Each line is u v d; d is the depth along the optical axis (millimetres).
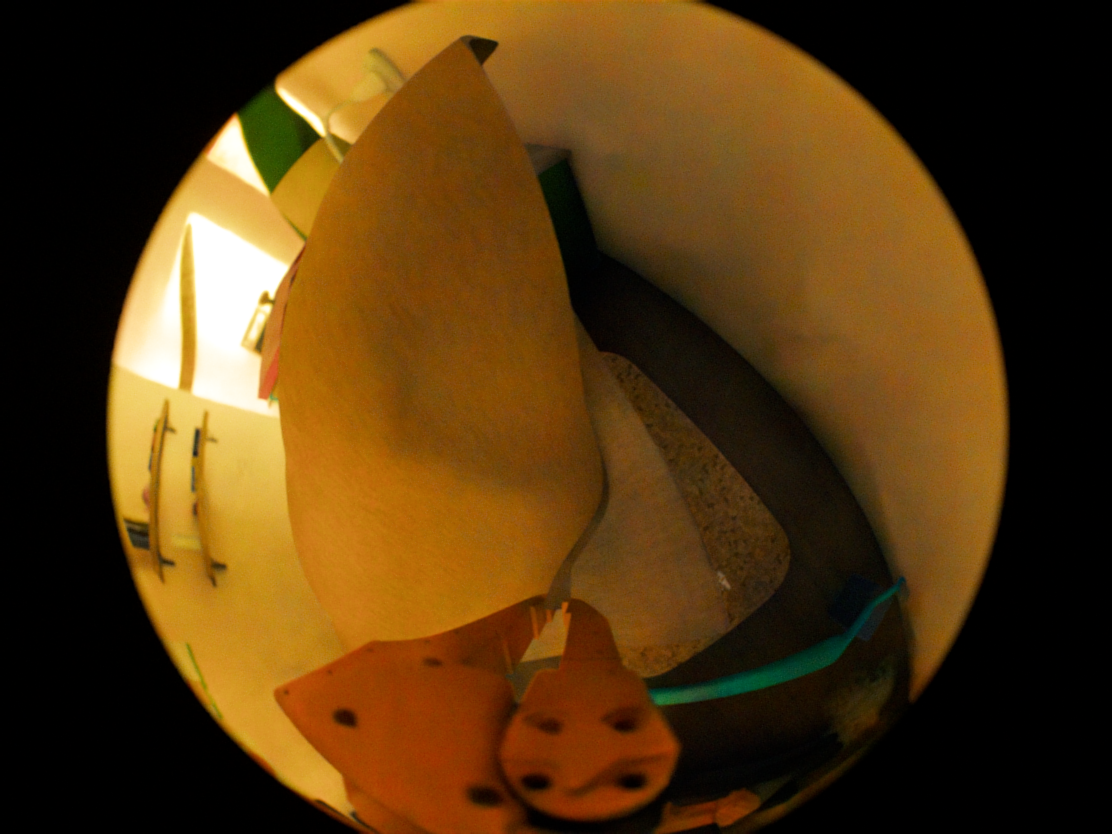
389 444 69
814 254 56
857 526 91
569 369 87
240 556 532
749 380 130
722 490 123
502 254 52
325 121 66
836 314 65
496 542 112
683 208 95
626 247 165
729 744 76
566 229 129
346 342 51
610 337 159
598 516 102
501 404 83
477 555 109
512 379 79
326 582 80
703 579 90
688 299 159
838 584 88
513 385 80
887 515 78
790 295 82
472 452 87
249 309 1001
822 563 96
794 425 117
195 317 561
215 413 697
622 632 111
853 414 85
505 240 50
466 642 57
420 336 58
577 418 107
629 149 81
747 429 127
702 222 93
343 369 54
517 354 73
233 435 789
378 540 81
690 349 143
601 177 114
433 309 55
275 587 615
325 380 54
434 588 102
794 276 73
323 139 96
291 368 52
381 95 98
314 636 620
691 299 156
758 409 126
